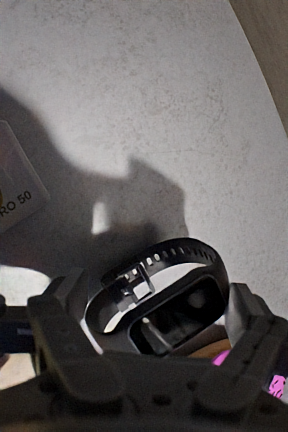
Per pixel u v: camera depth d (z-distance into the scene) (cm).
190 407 7.0
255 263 22.7
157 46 17.6
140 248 19.3
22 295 17.2
